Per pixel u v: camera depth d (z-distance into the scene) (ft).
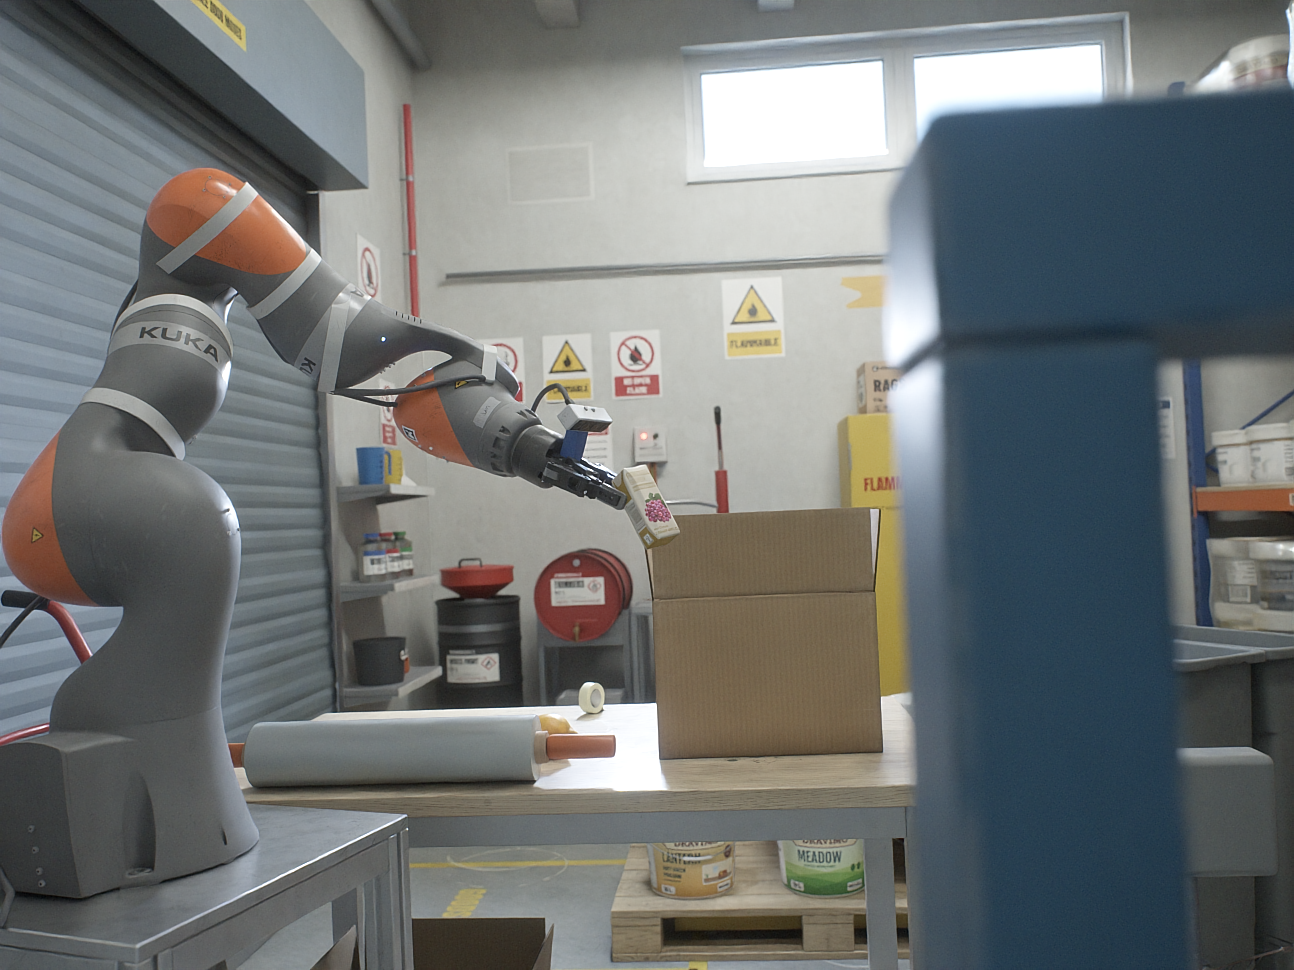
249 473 11.238
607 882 12.091
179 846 3.671
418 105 18.457
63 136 8.446
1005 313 0.858
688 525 5.224
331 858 3.874
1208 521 16.977
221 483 10.656
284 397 12.289
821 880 9.991
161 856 3.630
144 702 3.710
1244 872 4.537
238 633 10.777
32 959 3.218
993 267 0.859
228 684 10.528
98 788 3.585
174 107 10.226
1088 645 0.849
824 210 17.869
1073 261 0.854
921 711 1.013
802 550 5.204
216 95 10.275
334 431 14.139
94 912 3.353
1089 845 0.846
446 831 4.861
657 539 4.394
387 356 4.738
